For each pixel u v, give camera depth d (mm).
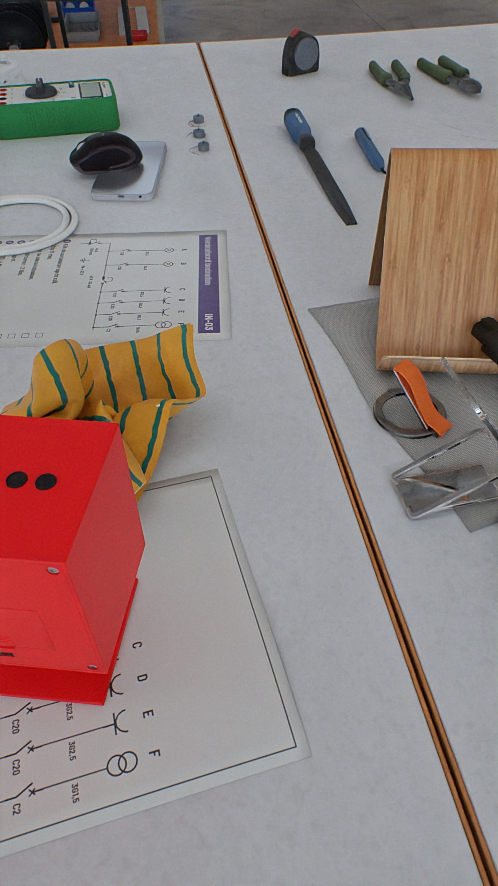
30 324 601
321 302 624
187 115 981
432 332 550
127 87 1072
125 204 775
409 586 400
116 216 753
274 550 420
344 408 516
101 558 293
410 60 1156
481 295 542
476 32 1270
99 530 287
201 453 482
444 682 357
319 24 4541
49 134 921
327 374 546
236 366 555
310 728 340
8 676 357
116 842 305
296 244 704
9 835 308
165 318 604
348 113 980
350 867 298
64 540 255
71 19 3780
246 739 336
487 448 481
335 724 342
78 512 265
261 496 452
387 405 516
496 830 308
